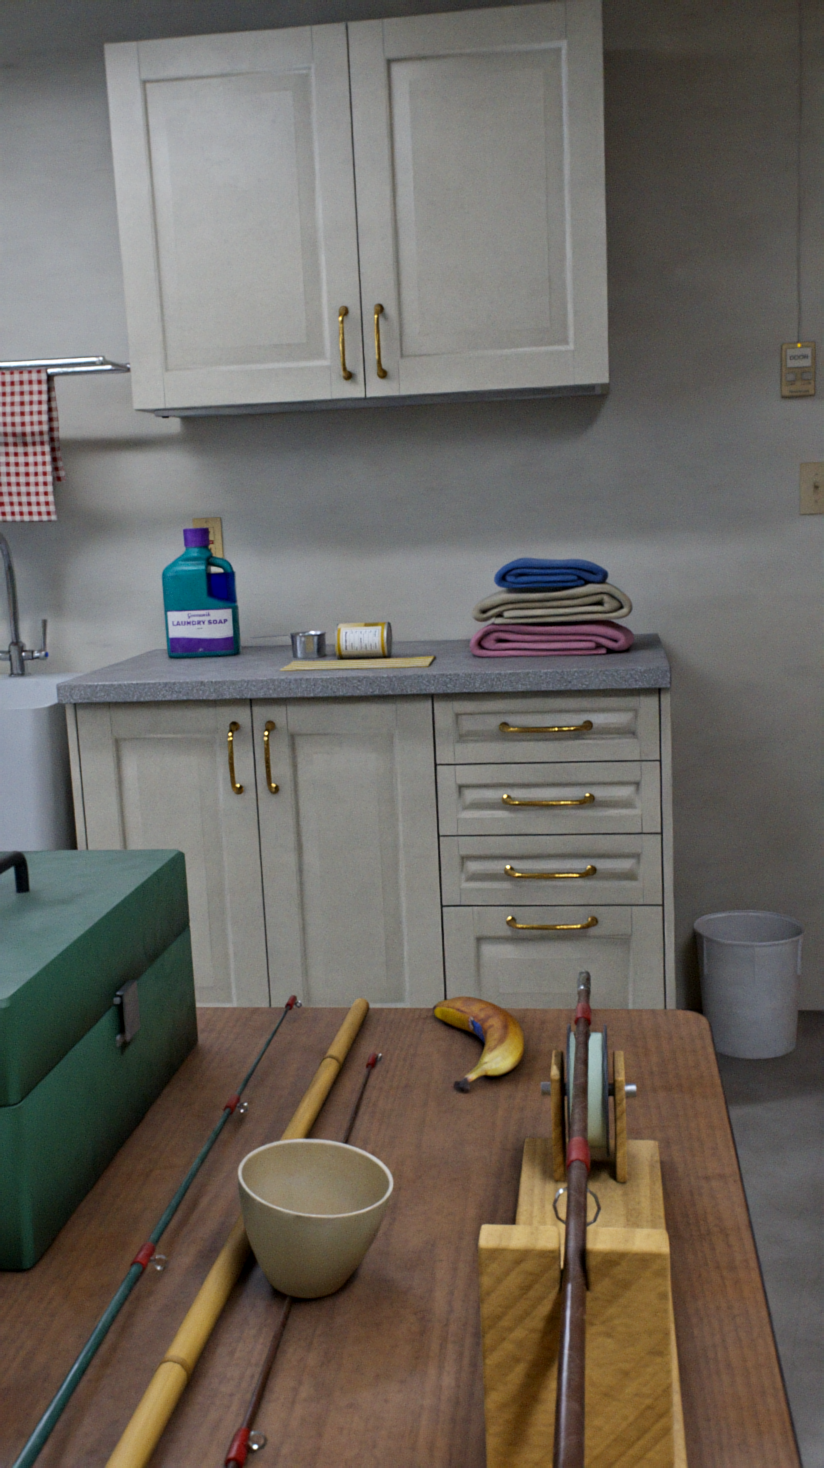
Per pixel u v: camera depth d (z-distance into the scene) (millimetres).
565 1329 548
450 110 2784
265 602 3338
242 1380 818
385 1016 1376
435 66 2779
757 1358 817
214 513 3318
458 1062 1257
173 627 3122
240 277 2893
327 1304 890
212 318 2915
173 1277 930
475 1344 842
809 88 2994
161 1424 765
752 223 3053
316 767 2774
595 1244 589
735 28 2994
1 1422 792
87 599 3396
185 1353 818
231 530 3320
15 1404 808
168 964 1241
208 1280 892
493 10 2742
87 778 2840
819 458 3116
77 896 1154
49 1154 974
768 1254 2291
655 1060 1242
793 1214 2411
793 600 3175
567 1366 525
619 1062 1006
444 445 3220
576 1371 522
